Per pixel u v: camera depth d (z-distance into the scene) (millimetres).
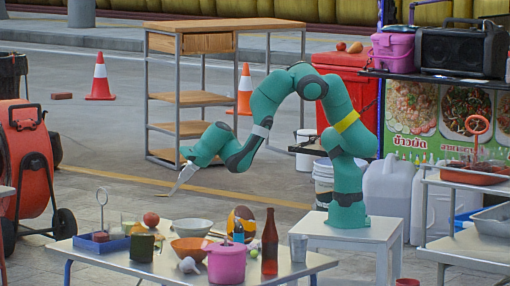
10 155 6292
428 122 6899
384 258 4737
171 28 8432
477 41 6431
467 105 6736
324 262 4365
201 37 8498
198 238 4415
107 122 10593
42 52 16106
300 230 4858
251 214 4550
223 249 4065
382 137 7098
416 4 7680
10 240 6237
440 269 3641
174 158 8683
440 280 3647
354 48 7458
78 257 4429
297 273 4241
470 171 3502
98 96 11922
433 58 6604
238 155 4696
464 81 6384
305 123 10668
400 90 6980
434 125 6878
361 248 4758
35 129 6405
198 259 4308
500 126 6633
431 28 6592
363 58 7228
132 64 14886
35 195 6430
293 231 4841
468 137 6759
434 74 6654
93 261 4378
